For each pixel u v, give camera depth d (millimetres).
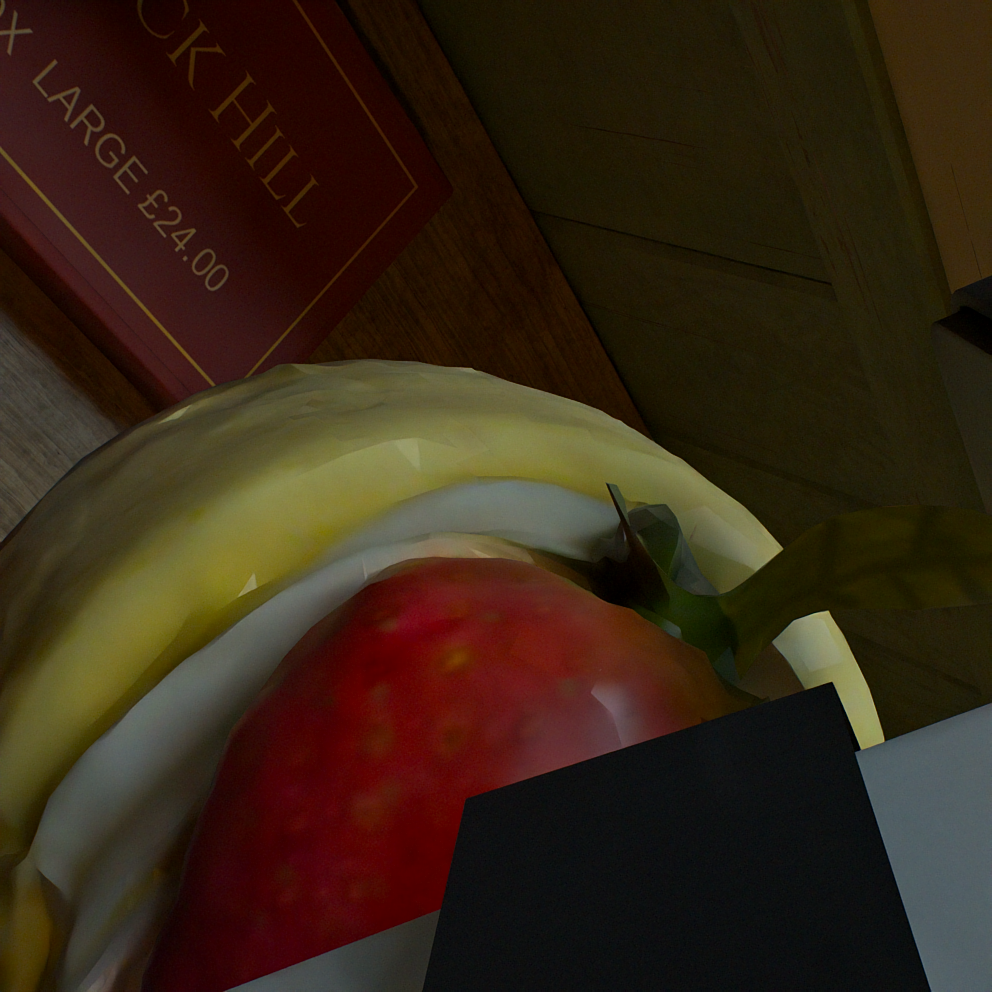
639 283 509
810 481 549
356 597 83
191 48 369
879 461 496
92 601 94
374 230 427
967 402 89
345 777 74
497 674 75
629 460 104
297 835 74
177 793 85
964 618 533
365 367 120
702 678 81
